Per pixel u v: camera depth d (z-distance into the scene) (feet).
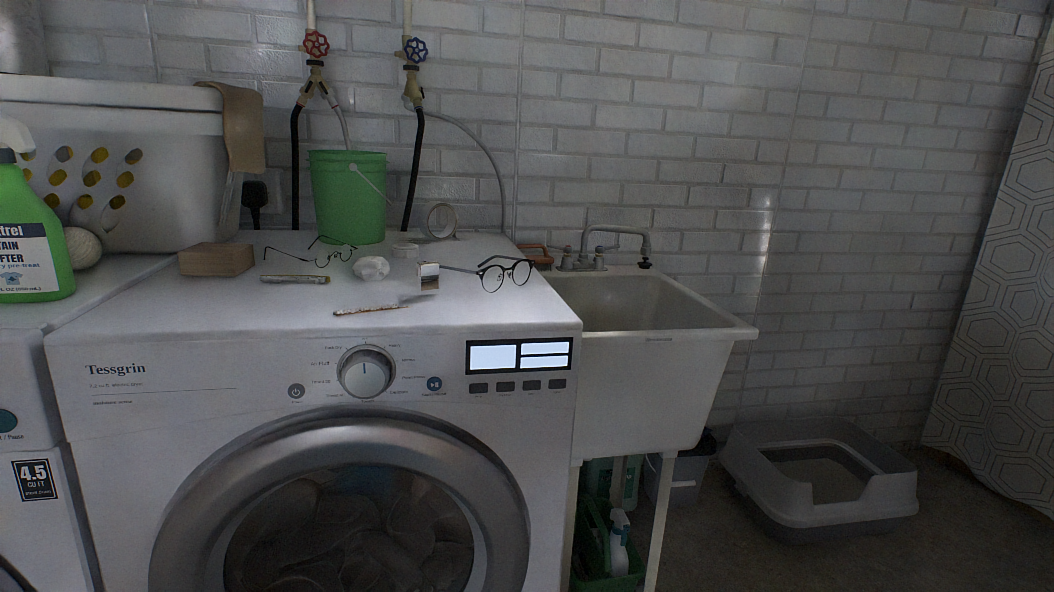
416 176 4.478
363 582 3.207
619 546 4.789
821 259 6.251
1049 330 5.735
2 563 2.323
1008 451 6.156
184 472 2.355
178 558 2.330
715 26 5.135
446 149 4.942
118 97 2.836
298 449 2.303
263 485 2.316
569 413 2.708
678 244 5.775
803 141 5.731
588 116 5.126
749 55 5.293
